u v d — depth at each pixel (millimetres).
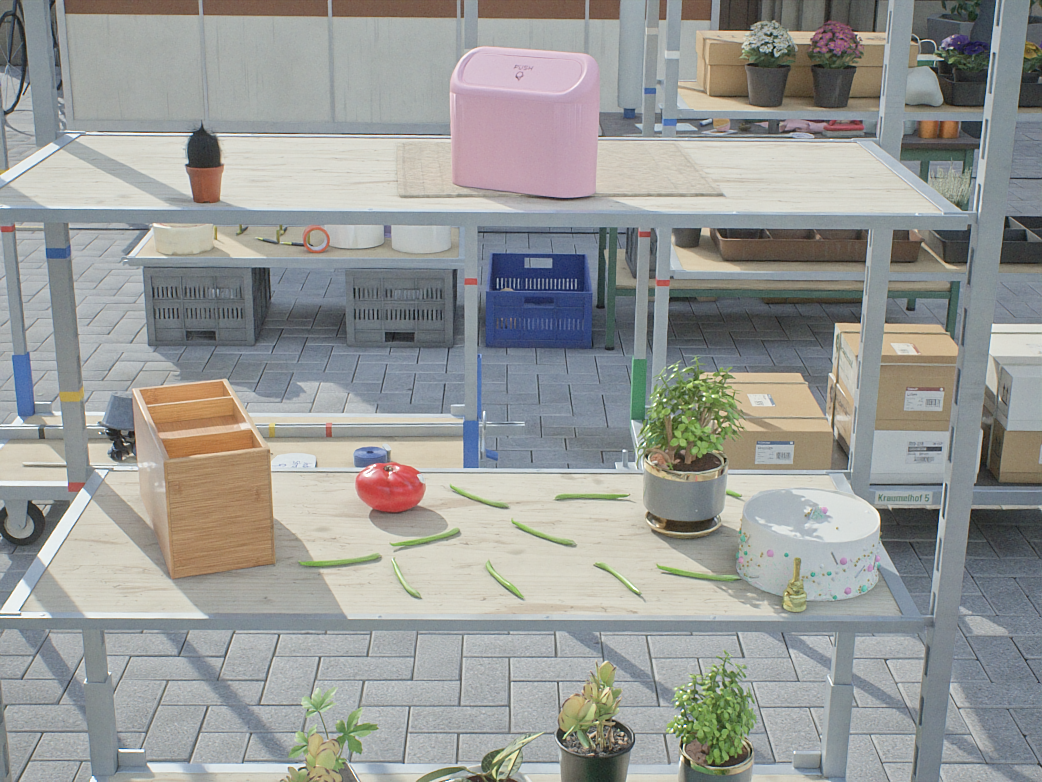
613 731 2686
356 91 7557
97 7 7403
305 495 2484
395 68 7522
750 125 5885
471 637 3678
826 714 2751
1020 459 4070
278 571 2220
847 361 4249
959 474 2016
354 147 2318
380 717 3334
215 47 7477
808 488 2305
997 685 3492
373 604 2126
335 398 5283
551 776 2765
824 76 3760
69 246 2458
